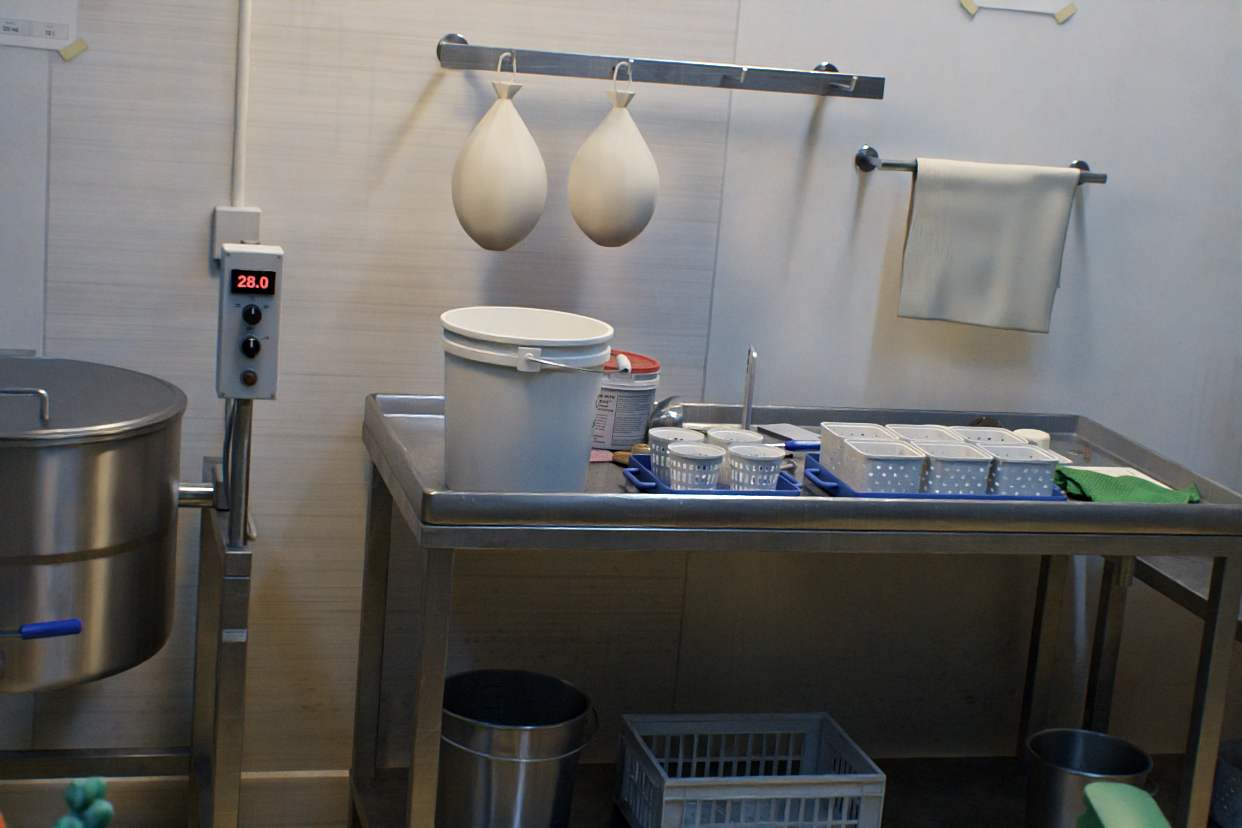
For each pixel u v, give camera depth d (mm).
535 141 3661
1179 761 4182
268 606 3730
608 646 3920
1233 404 4148
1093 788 1941
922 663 4102
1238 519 3369
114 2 3428
